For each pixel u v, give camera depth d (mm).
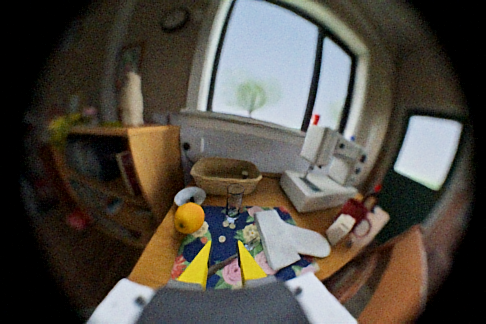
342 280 360
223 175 410
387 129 658
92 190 193
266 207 284
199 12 180
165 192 334
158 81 297
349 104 554
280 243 164
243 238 180
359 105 488
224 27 282
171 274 82
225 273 110
